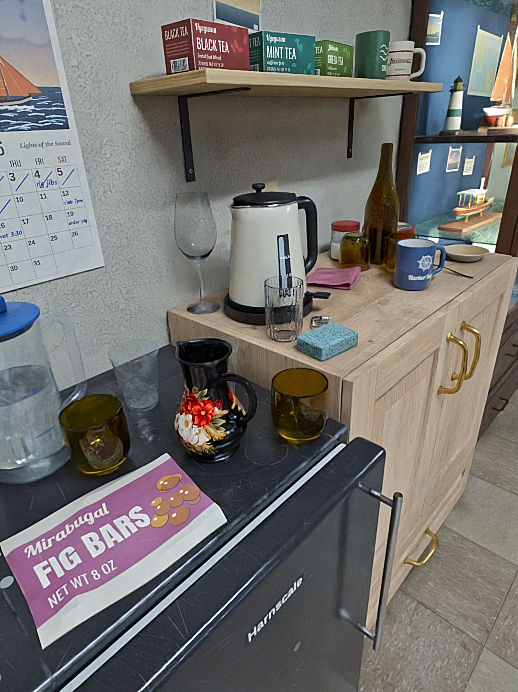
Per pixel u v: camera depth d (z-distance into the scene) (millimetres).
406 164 1405
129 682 352
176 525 476
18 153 640
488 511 1513
